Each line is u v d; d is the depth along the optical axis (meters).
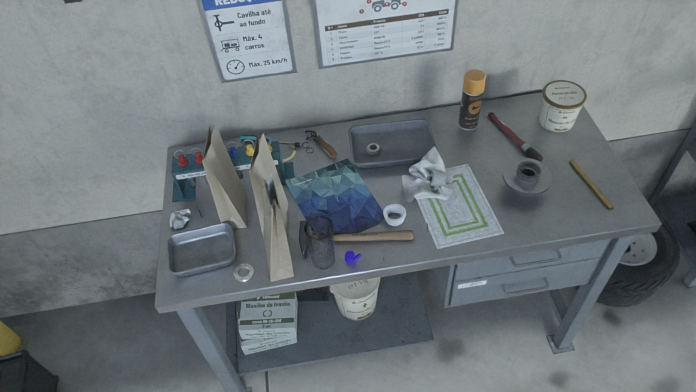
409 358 2.228
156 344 2.334
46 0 1.418
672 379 2.113
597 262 1.721
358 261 1.501
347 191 1.662
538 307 2.338
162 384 2.221
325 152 1.772
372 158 1.739
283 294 2.094
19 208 1.972
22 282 2.293
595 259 1.705
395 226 1.569
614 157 1.686
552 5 1.663
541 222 1.547
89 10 1.456
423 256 1.498
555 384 2.127
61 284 2.345
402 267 1.488
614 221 1.535
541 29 1.724
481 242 1.516
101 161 1.862
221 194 1.505
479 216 1.571
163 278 1.503
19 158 1.799
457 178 1.667
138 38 1.538
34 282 2.306
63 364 2.302
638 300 2.262
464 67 1.792
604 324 2.271
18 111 1.661
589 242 1.538
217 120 1.803
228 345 2.139
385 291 2.239
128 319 2.419
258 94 1.748
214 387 2.200
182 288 1.479
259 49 1.614
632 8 1.717
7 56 1.520
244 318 2.039
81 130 1.750
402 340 2.099
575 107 1.674
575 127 1.779
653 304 2.315
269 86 1.731
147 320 2.410
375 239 1.527
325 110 1.841
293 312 2.043
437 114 1.858
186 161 1.613
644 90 2.000
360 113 1.875
